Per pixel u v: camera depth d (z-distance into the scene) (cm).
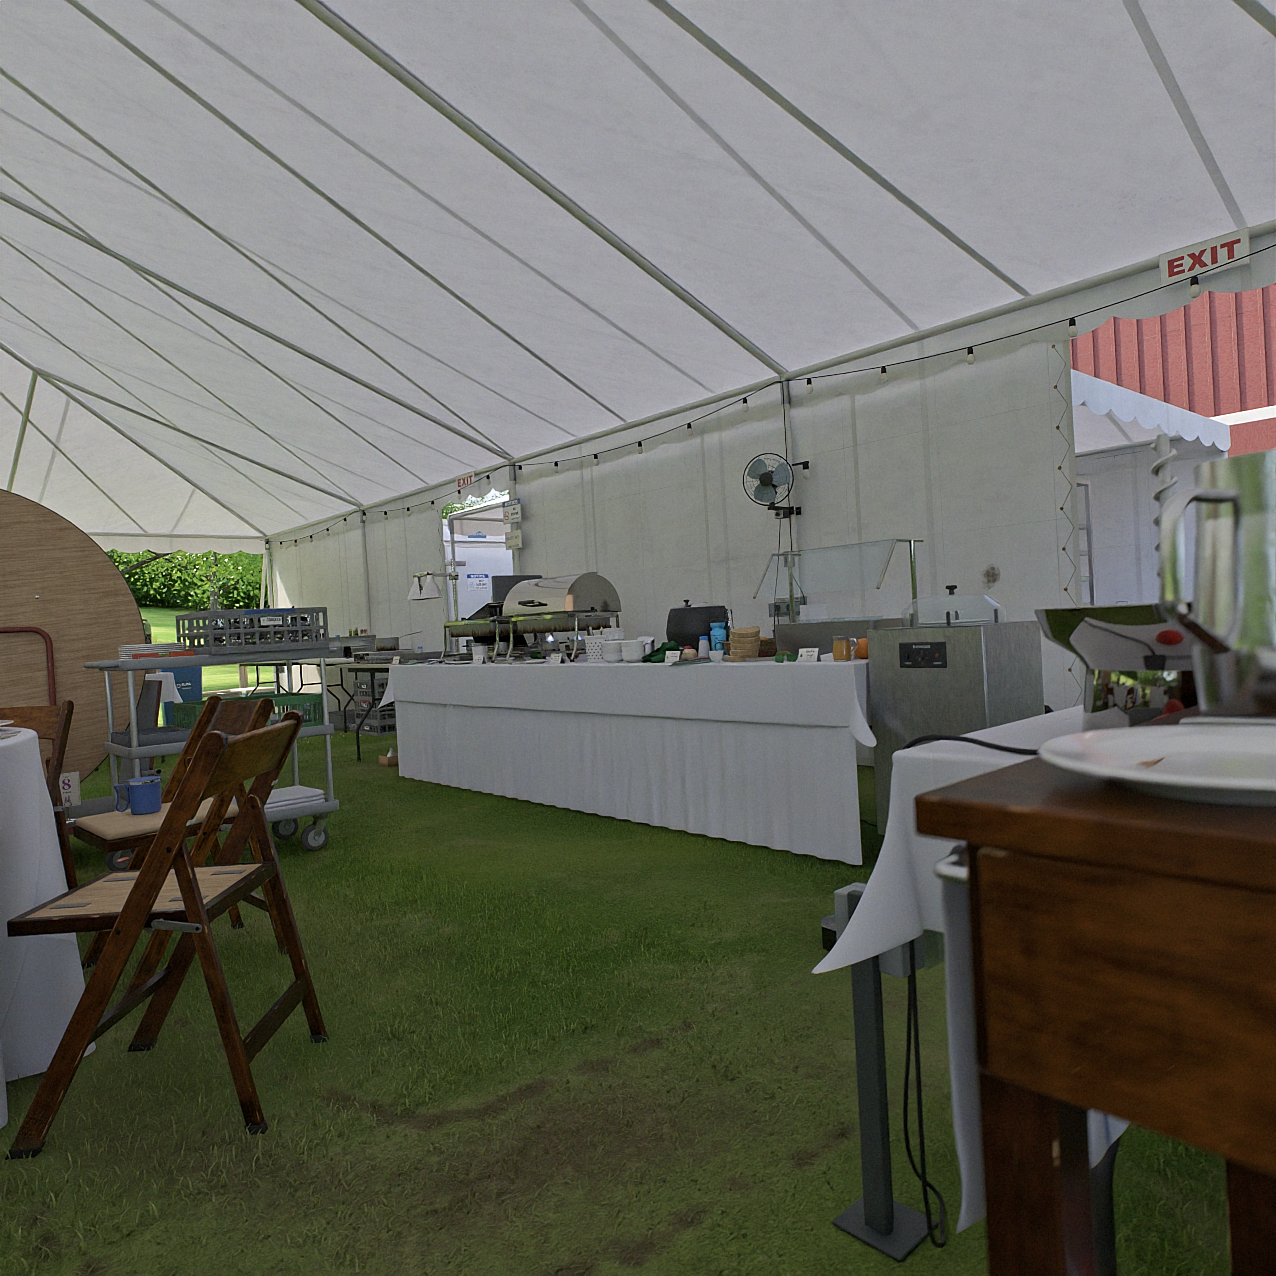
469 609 1051.0
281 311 612.3
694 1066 188.9
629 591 681.8
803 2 315.5
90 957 269.4
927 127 356.4
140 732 387.3
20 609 391.4
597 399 643.4
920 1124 120.7
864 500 523.1
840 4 313.5
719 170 401.8
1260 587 66.4
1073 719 137.4
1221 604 68.8
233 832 211.1
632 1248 134.8
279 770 211.7
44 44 412.7
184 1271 135.3
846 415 529.4
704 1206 143.6
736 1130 164.4
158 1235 144.0
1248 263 375.9
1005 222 397.9
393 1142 166.8
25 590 392.8
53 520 400.7
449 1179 154.5
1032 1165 49.1
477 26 353.9
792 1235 135.1
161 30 389.2
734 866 339.1
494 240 485.5
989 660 293.8
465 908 306.3
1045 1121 48.4
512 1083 186.0
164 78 416.9
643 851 369.5
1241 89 315.6
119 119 453.0
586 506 715.9
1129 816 43.4
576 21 341.6
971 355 454.5
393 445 810.9
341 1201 149.6
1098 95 328.4
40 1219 149.8
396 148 431.5
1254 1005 39.8
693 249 460.4
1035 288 437.3
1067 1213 48.6
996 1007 48.9
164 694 731.1
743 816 368.1
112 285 624.2
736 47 338.2
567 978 237.4
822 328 505.0
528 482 773.4
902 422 501.9
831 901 291.9
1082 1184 50.0
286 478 970.7
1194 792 45.3
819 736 335.7
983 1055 50.9
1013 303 445.0
